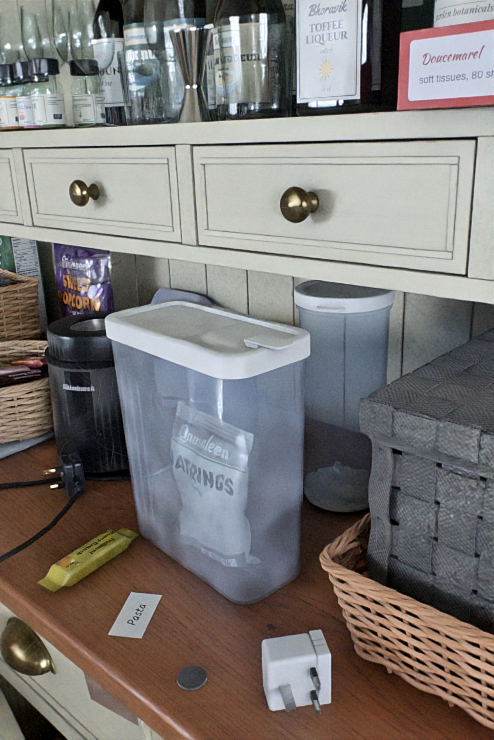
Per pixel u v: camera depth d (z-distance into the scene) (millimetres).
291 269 634
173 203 722
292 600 656
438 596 524
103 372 861
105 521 804
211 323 669
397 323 906
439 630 495
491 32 433
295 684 527
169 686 562
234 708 538
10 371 1053
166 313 713
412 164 526
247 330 637
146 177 740
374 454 540
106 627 632
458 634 482
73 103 948
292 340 592
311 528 772
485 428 455
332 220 590
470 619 512
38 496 866
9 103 966
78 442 892
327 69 615
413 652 526
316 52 616
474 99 450
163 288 1183
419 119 511
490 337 639
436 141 508
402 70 478
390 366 932
